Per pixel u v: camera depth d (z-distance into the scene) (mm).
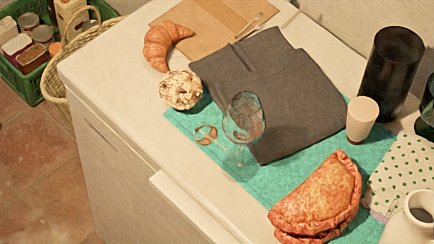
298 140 1698
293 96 1774
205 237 1619
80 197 2576
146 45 1809
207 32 1886
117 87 1790
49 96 2481
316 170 1587
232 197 1633
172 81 1708
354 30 1977
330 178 1567
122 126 1733
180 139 1713
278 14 1931
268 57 1841
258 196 1631
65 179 2613
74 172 2630
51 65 2556
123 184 1963
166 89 1702
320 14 2043
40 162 2650
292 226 1517
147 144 1704
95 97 1774
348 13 1957
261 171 1666
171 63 1834
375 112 1628
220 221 1611
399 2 1799
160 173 1684
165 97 1702
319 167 1591
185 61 1839
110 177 2010
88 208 2553
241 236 1585
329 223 1526
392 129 1742
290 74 1810
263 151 1671
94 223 2401
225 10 1928
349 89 1803
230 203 1625
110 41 1868
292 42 1880
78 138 2025
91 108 1804
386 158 1673
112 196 2093
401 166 1657
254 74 1801
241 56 1843
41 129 2727
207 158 1687
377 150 1704
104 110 1758
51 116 2760
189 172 1665
